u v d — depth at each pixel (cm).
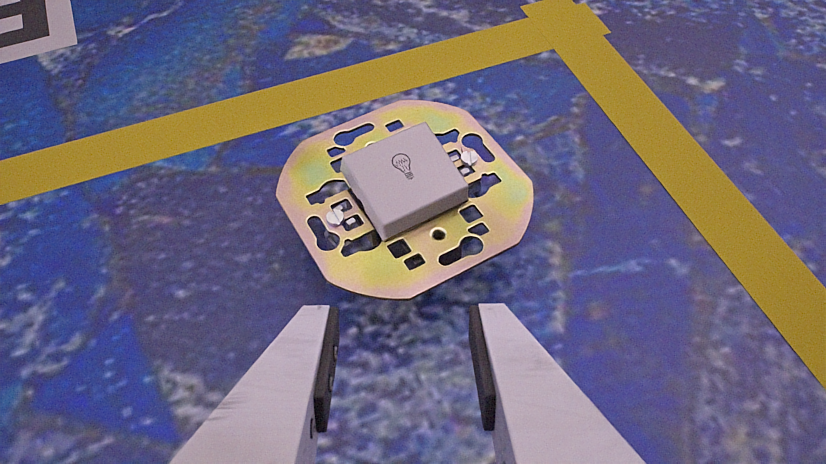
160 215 24.9
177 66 29.8
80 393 20.9
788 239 23.3
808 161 25.3
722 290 22.2
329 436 19.8
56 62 30.2
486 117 27.2
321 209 21.7
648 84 28.0
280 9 31.9
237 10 32.0
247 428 11.3
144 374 21.2
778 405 19.9
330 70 29.2
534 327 21.7
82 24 31.8
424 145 21.7
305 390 12.3
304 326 14.6
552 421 11.4
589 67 28.7
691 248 23.2
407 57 29.5
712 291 22.2
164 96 28.6
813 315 21.5
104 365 21.4
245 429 11.3
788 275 22.4
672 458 19.1
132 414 20.4
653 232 23.7
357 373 21.0
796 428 19.5
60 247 24.2
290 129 27.2
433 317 22.0
